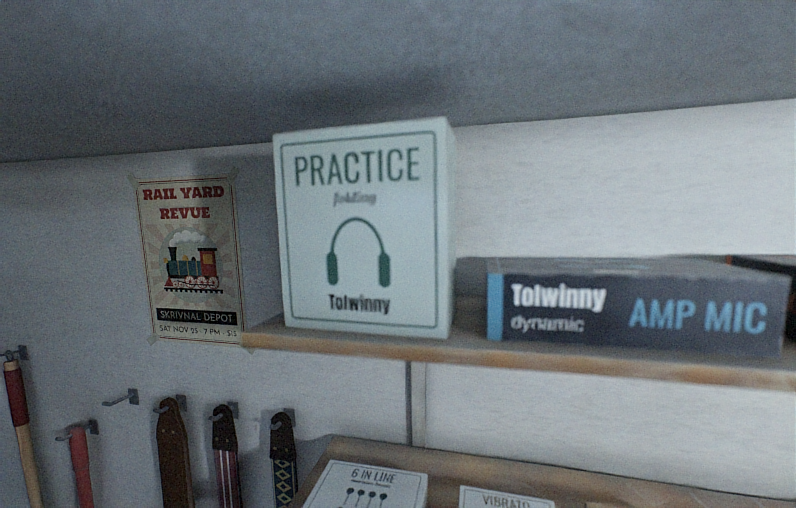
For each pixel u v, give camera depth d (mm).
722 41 269
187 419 729
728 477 496
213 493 740
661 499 475
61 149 620
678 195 463
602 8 219
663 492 487
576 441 540
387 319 361
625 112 459
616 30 247
